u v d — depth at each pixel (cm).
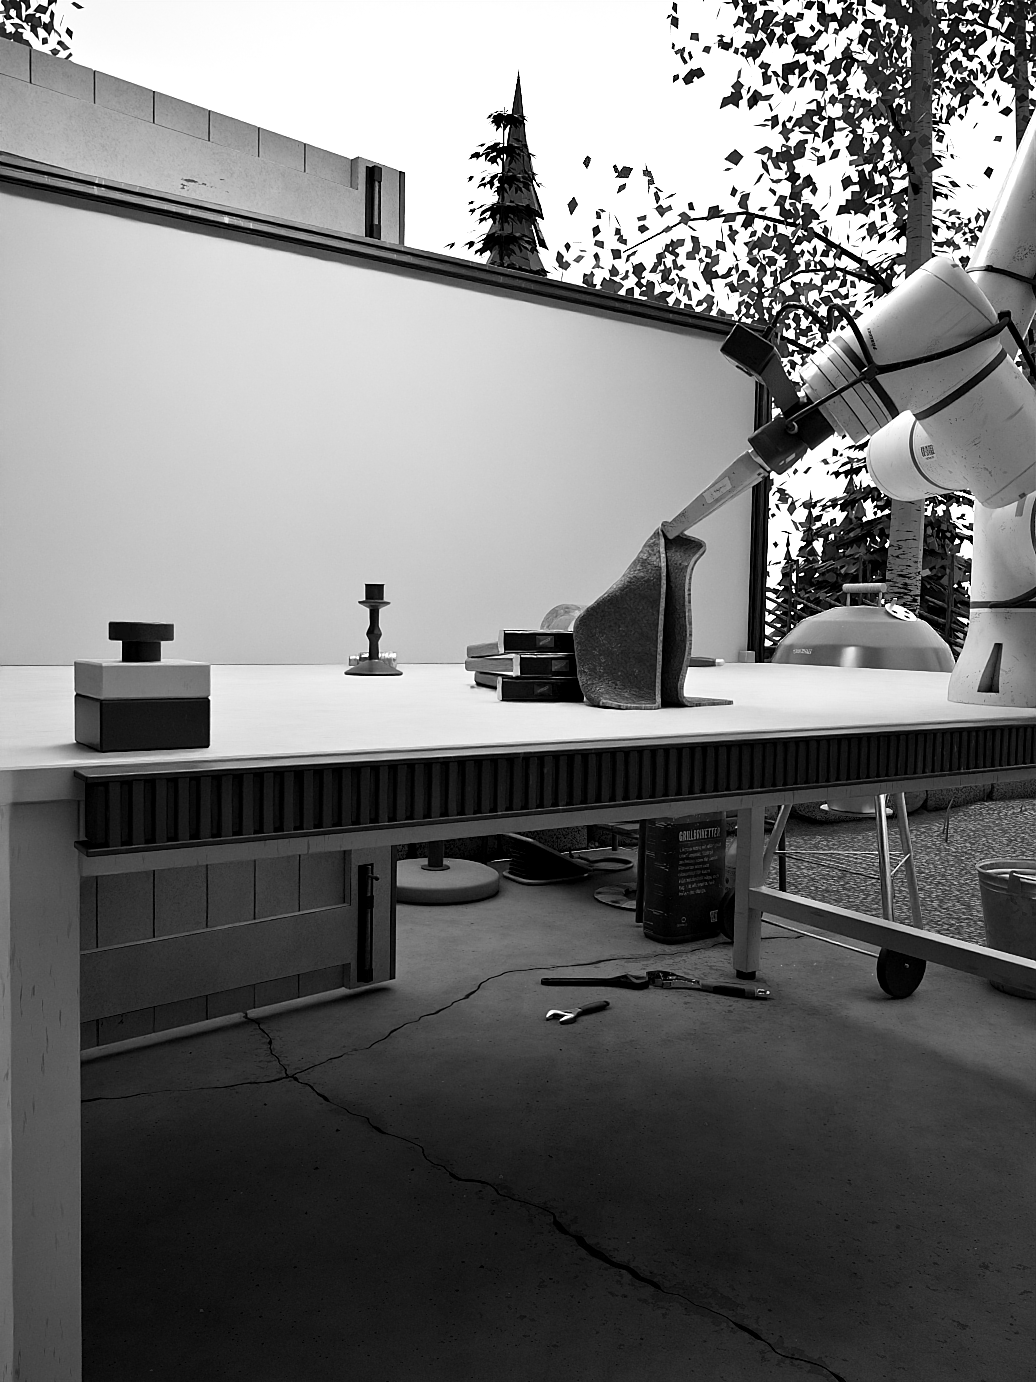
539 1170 175.2
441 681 159.0
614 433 246.5
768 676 195.7
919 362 105.9
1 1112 63.5
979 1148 185.4
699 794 85.8
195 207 191.7
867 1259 152.1
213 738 78.3
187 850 68.5
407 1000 252.5
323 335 208.2
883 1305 141.9
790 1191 170.1
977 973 219.3
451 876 346.1
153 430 192.3
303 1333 134.1
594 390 242.8
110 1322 135.5
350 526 213.4
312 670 185.8
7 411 179.7
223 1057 217.8
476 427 227.2
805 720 103.2
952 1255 153.5
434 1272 147.2
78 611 187.4
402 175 249.1
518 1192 168.3
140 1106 195.4
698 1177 173.9
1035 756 110.0
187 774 64.0
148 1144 181.3
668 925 300.1
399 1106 197.3
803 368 113.2
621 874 384.2
